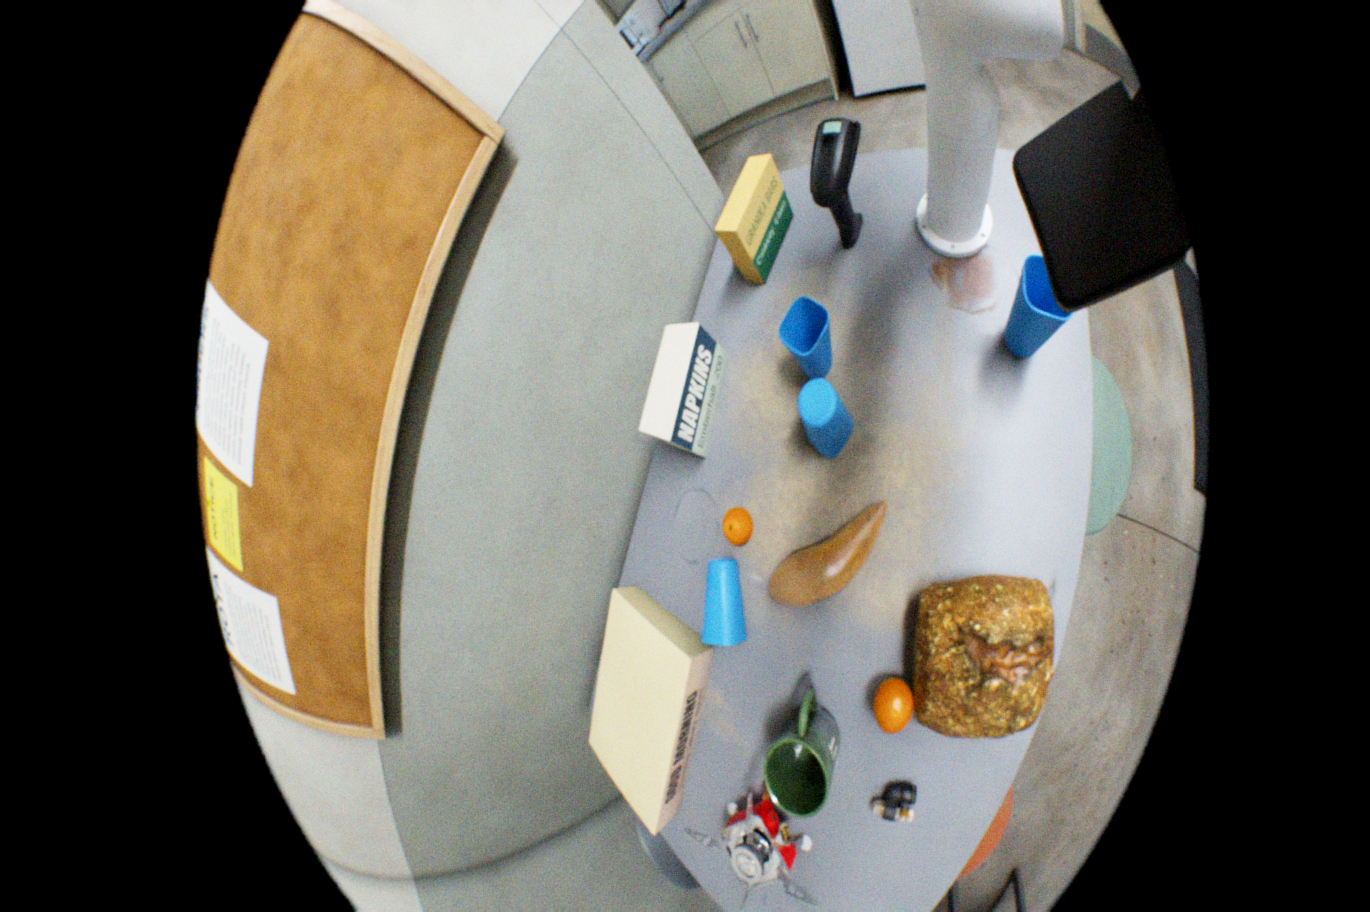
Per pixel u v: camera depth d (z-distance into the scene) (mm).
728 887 265
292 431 123
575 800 560
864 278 396
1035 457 203
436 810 252
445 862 233
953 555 248
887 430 332
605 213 430
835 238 445
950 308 302
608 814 651
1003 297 253
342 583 177
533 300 369
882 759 230
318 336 143
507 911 248
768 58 1365
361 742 163
